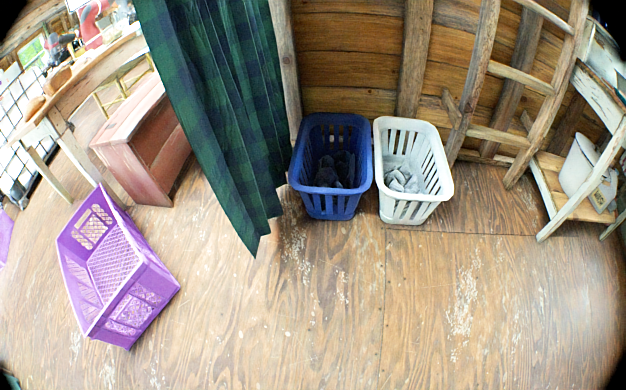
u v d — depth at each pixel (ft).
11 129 3.082
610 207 1.840
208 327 2.536
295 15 2.375
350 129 3.761
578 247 2.385
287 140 2.947
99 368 2.070
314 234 3.125
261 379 2.187
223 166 1.798
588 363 1.212
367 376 2.129
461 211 3.103
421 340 2.268
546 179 2.502
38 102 1.605
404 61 2.533
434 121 3.321
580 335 1.582
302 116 3.509
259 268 2.927
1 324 1.887
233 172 1.923
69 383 1.762
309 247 3.032
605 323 1.402
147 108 2.637
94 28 2.821
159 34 0.858
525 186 3.221
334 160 3.635
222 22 1.314
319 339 2.413
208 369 2.245
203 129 1.451
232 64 1.612
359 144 3.391
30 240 3.502
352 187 3.467
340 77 3.048
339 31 2.496
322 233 3.123
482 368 1.912
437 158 2.813
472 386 1.818
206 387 2.116
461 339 2.180
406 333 2.341
